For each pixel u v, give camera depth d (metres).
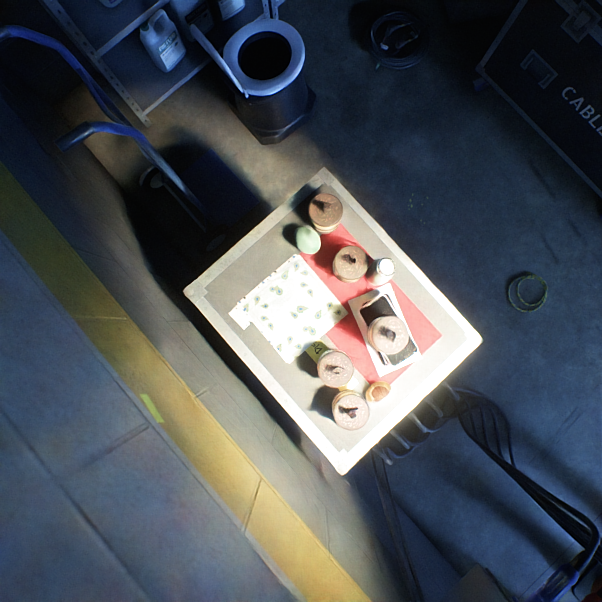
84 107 2.080
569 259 1.994
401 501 1.879
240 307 0.974
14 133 1.047
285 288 0.975
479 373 1.938
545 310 1.969
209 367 0.974
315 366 0.960
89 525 0.329
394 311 0.921
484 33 2.118
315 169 2.043
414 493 1.883
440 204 2.024
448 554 1.854
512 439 1.906
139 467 0.445
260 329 0.968
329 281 0.979
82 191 1.218
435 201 2.025
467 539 1.861
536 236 2.006
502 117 2.070
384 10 2.113
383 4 2.136
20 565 0.258
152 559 0.359
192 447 0.588
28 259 0.590
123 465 0.425
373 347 0.885
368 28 2.077
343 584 0.670
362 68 2.099
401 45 2.064
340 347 0.963
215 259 1.997
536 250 1.999
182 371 0.794
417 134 2.061
